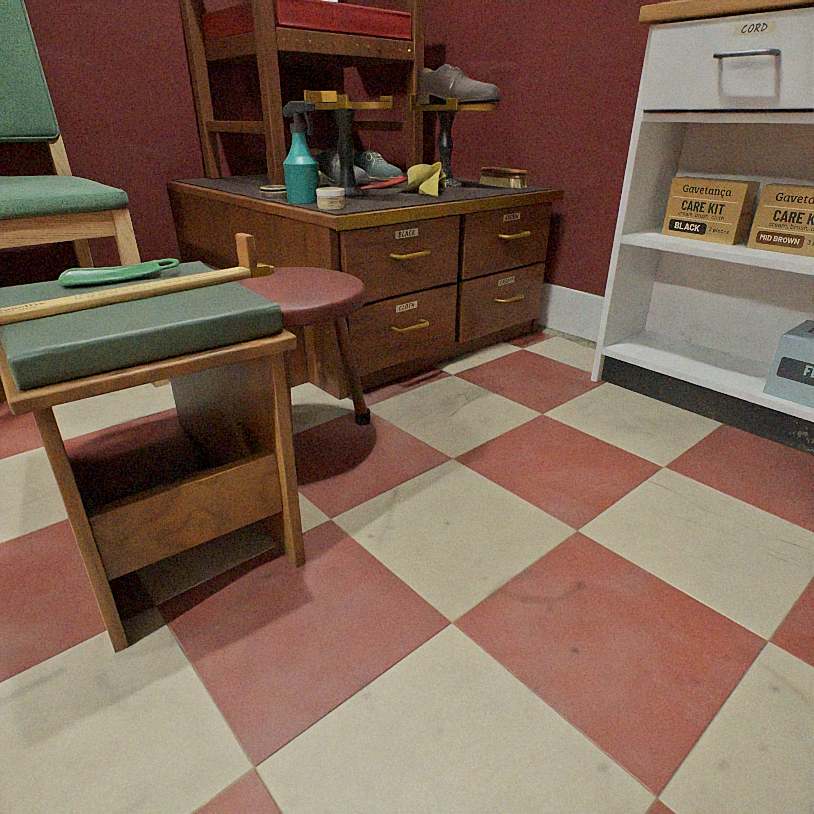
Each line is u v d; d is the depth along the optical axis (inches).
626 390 57.03
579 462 45.10
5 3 53.61
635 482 42.65
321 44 58.46
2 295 28.42
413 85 67.64
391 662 28.51
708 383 49.97
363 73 83.81
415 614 31.27
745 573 34.18
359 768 23.87
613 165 60.33
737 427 49.98
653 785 23.31
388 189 62.79
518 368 61.93
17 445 47.11
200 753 24.42
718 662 28.58
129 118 66.35
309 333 55.26
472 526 38.01
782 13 37.87
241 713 26.05
